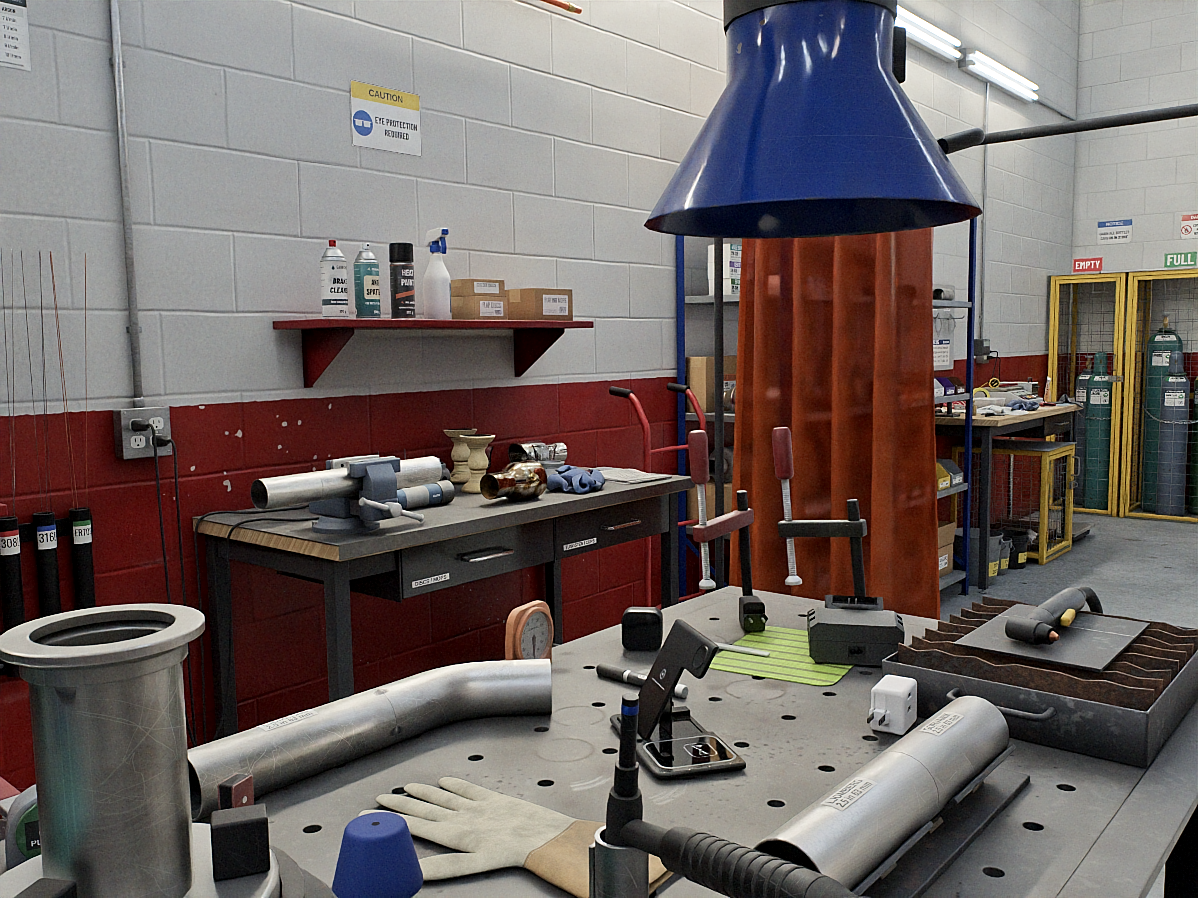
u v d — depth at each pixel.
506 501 2.682
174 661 0.459
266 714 2.703
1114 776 0.998
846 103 0.843
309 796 0.982
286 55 2.641
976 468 6.644
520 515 2.536
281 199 2.653
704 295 4.155
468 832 0.880
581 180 3.542
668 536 3.124
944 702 1.141
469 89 3.126
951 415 5.273
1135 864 0.832
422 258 3.022
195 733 2.420
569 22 3.451
